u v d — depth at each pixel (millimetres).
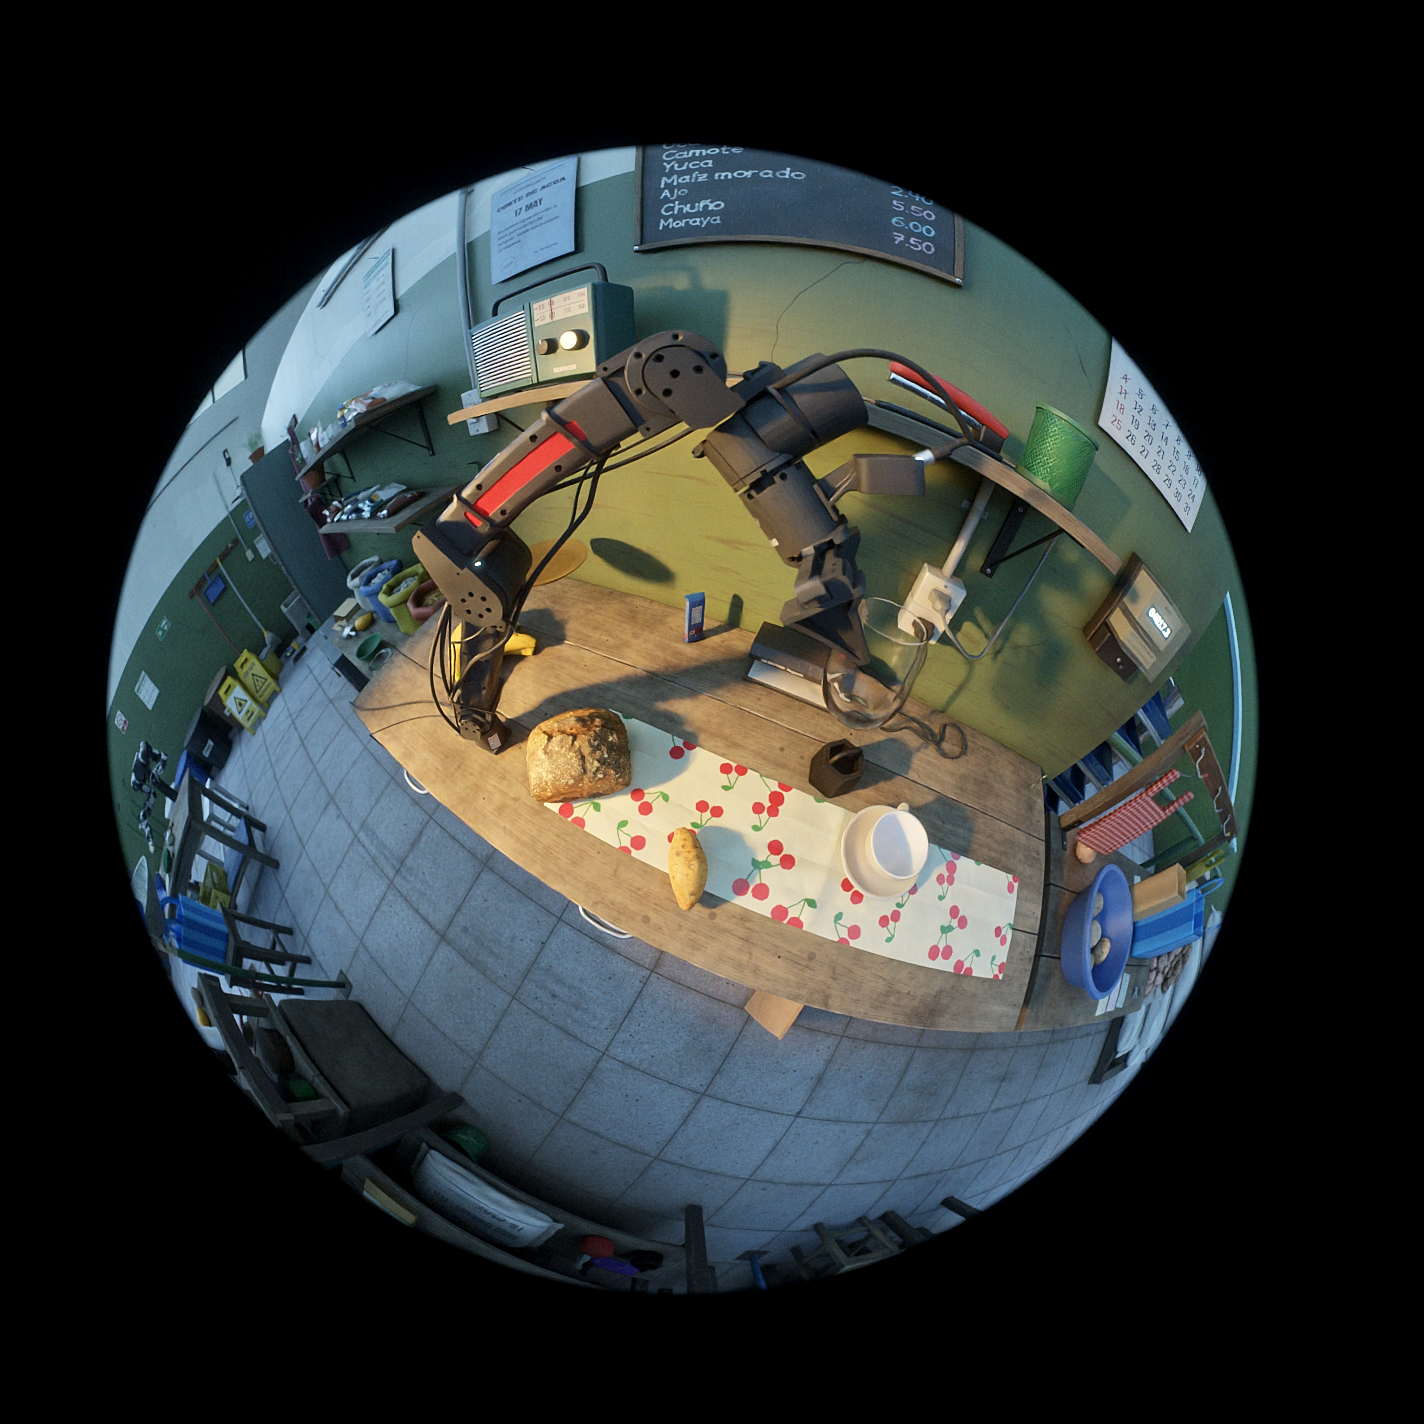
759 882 454
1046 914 417
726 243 133
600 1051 849
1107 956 243
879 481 160
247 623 1472
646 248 151
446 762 548
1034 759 544
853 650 242
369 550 1271
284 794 1262
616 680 651
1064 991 279
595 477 250
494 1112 604
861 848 467
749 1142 601
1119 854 426
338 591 1696
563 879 452
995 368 138
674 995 991
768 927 419
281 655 2048
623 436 175
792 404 147
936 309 116
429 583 938
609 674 659
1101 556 133
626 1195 399
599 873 460
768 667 656
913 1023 309
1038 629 370
